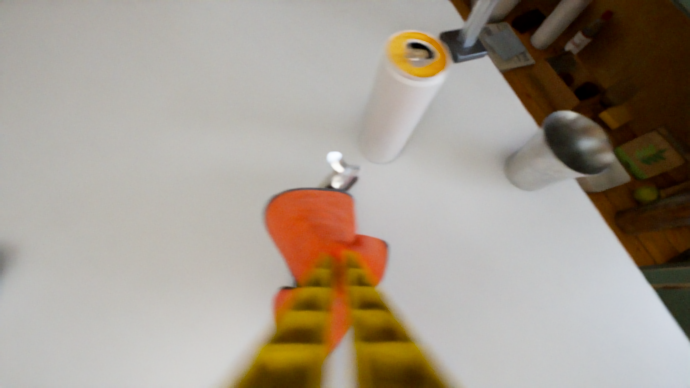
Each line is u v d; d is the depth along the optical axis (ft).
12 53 1.105
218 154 1.051
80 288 0.836
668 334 1.004
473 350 0.905
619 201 3.404
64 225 0.896
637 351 0.968
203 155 1.043
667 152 3.194
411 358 0.231
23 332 0.781
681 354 0.982
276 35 1.311
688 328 3.120
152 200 0.958
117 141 1.022
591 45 4.219
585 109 3.922
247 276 0.905
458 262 1.008
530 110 3.787
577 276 1.044
